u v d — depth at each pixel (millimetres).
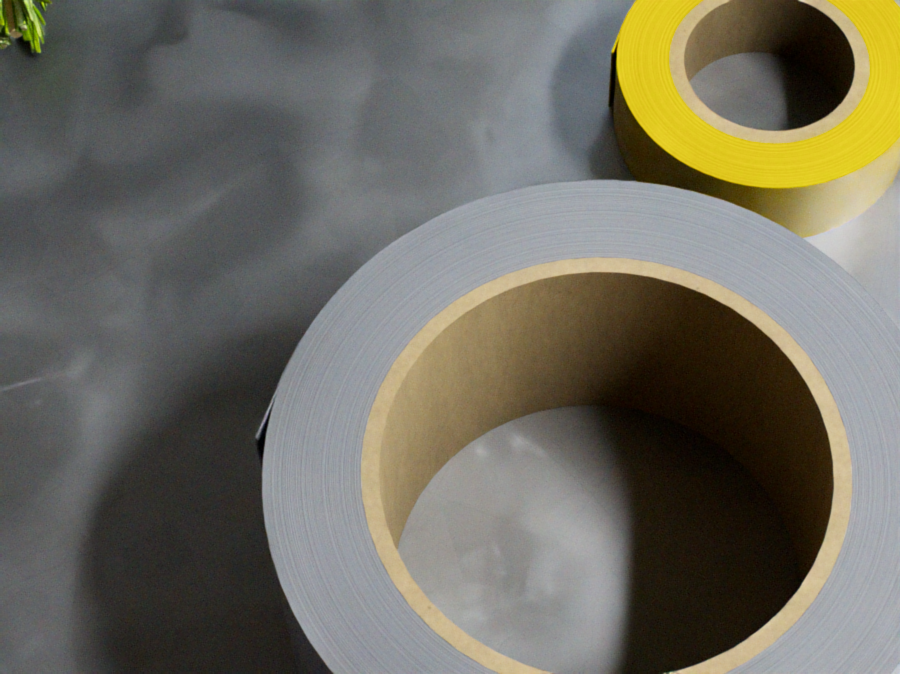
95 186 454
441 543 409
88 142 460
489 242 387
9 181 455
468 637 348
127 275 442
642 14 450
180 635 401
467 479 416
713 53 464
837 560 353
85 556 410
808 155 430
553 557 407
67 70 470
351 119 461
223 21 476
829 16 448
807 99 461
